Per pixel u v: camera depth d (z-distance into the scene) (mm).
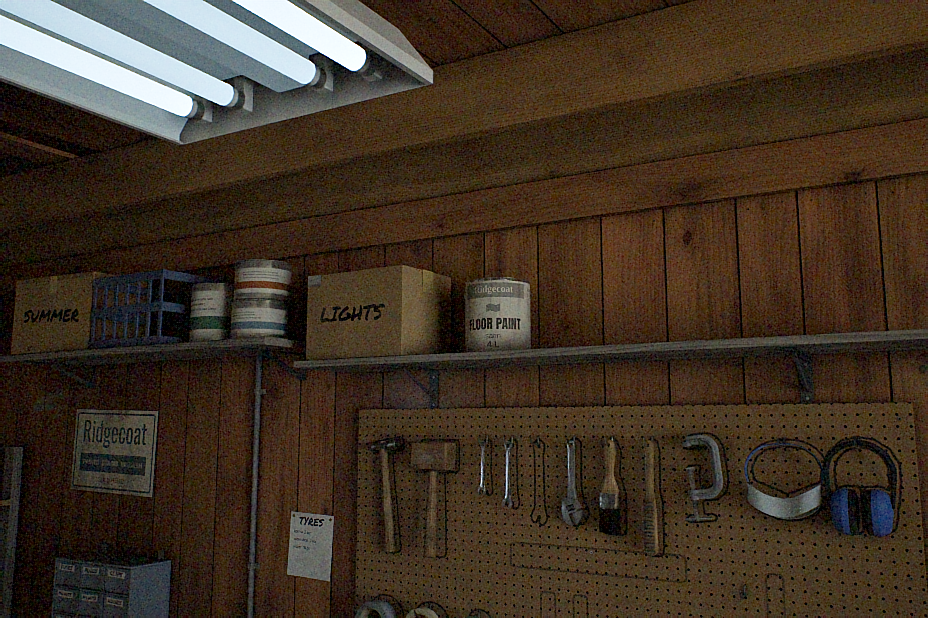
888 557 1734
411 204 2479
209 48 1350
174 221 3038
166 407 2931
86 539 3057
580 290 2190
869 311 1836
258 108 1554
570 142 2264
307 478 2572
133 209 3165
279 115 1524
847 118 1912
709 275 2024
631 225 2141
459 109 1935
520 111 1851
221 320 2559
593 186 2187
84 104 1473
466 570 2226
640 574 1990
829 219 1902
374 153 2058
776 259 1949
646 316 2091
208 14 1193
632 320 2108
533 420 2182
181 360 2923
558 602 2085
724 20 1641
